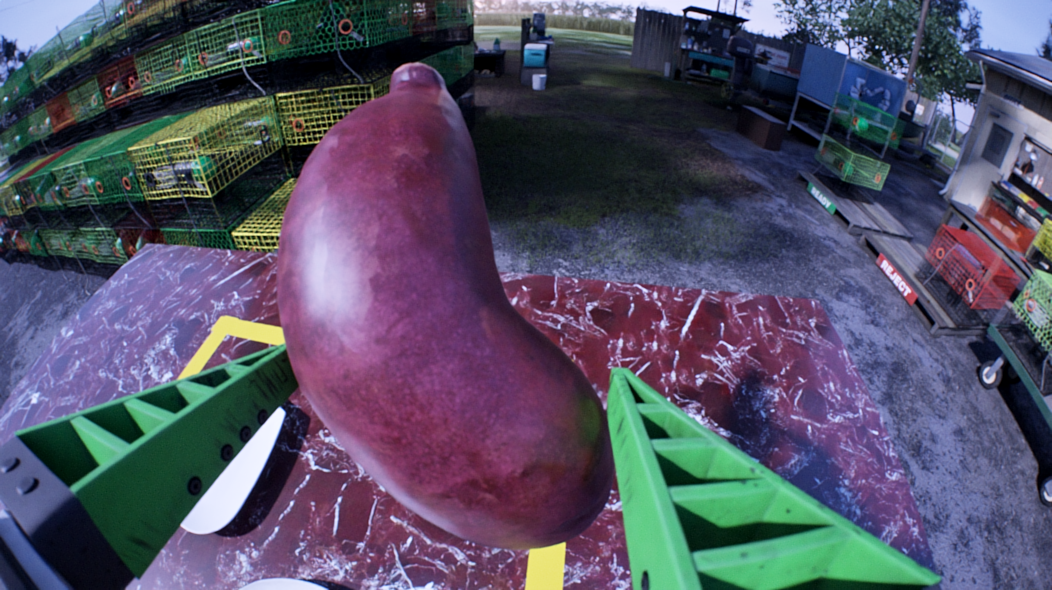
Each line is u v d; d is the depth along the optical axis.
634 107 5.587
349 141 0.089
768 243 2.584
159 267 0.684
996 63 2.478
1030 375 0.992
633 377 0.091
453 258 0.085
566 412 0.084
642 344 0.578
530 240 2.467
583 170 3.400
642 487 0.057
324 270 0.075
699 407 0.486
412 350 0.074
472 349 0.079
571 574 0.323
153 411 0.057
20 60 6.887
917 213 3.578
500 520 0.077
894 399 1.446
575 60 10.069
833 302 2.074
